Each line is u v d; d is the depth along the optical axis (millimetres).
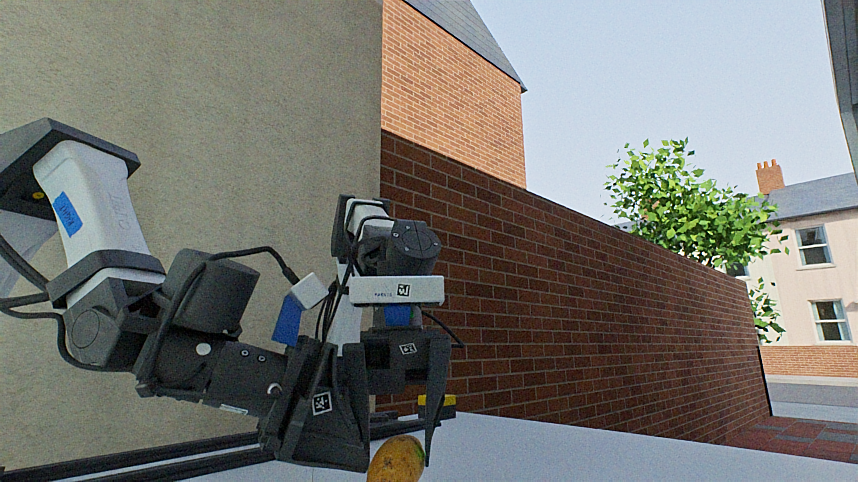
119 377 1026
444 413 1066
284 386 378
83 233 429
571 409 2608
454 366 1976
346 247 791
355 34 1745
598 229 3341
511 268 2432
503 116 7160
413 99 5664
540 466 648
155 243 1123
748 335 6215
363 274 528
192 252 384
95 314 376
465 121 6388
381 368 459
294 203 1419
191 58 1272
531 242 2629
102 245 416
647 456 706
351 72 1694
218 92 1309
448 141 6023
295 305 416
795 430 5228
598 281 3180
